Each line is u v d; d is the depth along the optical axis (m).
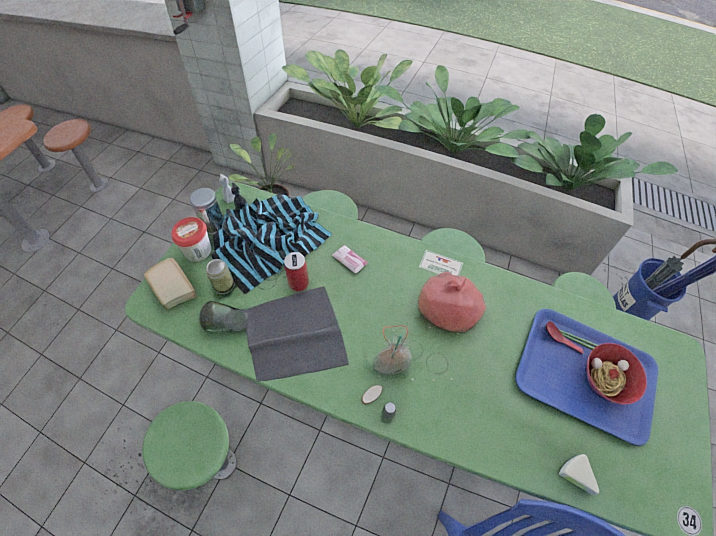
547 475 0.933
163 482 1.176
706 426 0.989
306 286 1.225
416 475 1.607
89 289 2.099
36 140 2.885
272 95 2.291
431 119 1.920
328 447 1.671
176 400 1.769
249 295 1.225
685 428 0.988
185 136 2.722
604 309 1.208
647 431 0.966
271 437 1.690
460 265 1.297
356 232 1.370
